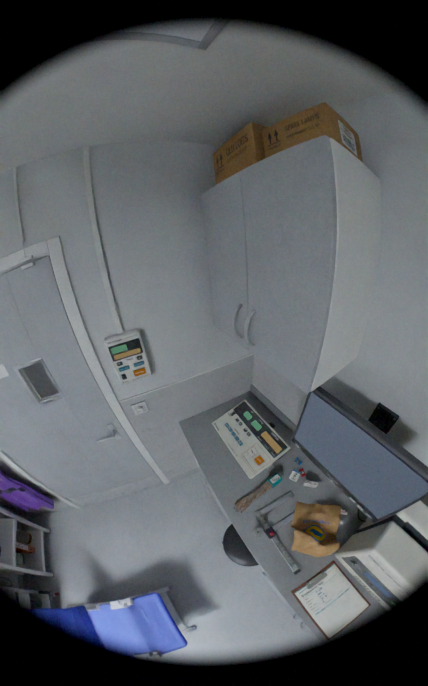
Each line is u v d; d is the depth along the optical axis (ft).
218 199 1.808
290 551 1.475
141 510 4.161
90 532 3.257
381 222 1.138
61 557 2.249
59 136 0.924
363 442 1.219
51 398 2.530
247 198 1.425
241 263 1.882
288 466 2.742
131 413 3.333
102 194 1.763
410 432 1.261
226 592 2.005
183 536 3.489
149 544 3.223
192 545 3.249
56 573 1.723
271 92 0.773
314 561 1.238
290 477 2.518
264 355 2.016
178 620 1.257
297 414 3.212
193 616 1.414
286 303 1.495
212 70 0.541
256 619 1.220
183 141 1.789
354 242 1.031
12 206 1.236
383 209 1.056
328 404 1.575
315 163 0.751
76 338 2.390
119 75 0.444
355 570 0.801
